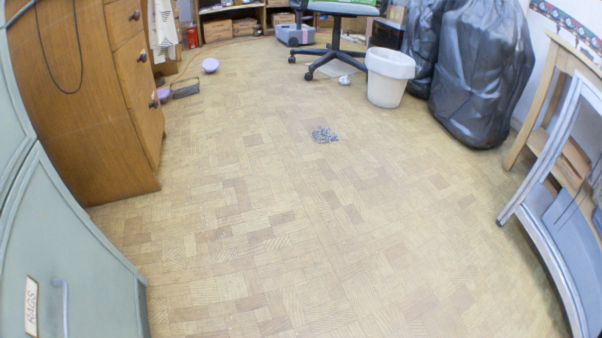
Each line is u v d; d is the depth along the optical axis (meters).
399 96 1.174
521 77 0.709
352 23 2.464
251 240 0.670
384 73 1.065
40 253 0.165
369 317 0.500
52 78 0.359
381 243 0.660
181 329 0.458
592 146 0.512
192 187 0.809
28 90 0.342
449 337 0.419
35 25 0.246
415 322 0.473
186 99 1.289
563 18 0.446
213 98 1.281
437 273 0.570
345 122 1.107
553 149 0.394
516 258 0.548
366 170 0.880
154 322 0.457
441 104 1.064
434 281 0.553
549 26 0.601
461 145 1.014
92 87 0.470
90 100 0.489
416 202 0.767
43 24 0.264
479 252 0.598
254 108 1.190
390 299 0.531
